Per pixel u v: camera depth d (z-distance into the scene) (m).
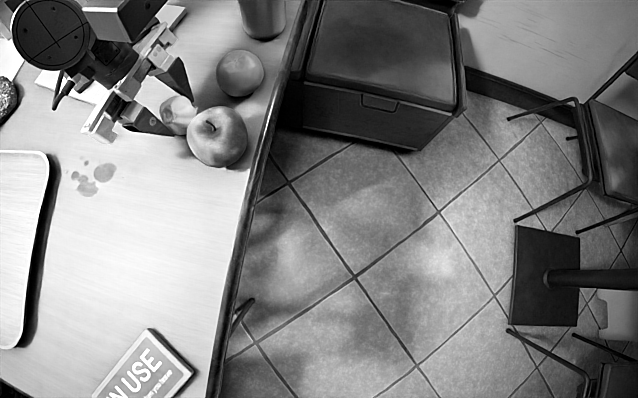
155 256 0.304
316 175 1.092
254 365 0.915
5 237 0.291
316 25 0.814
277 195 1.067
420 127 0.870
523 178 1.136
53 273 0.290
